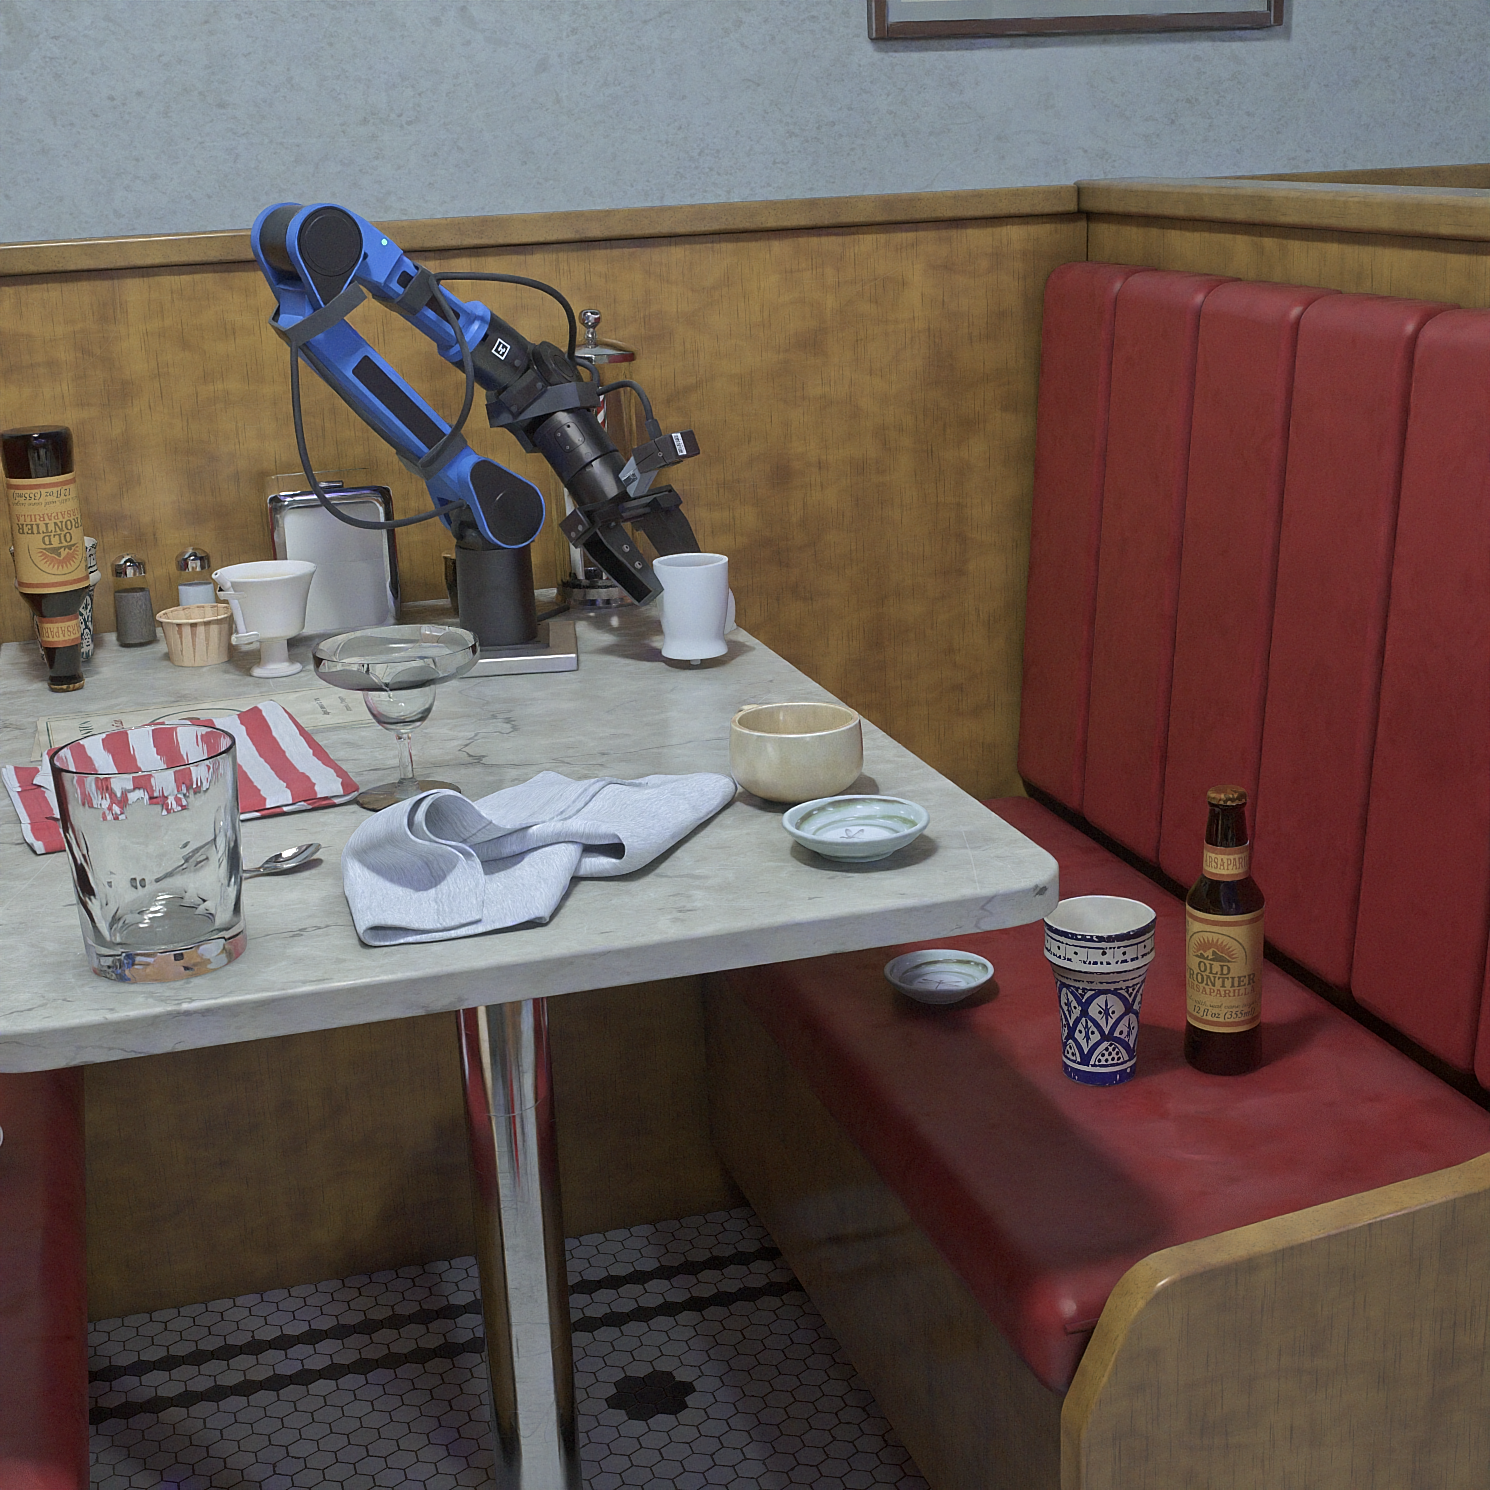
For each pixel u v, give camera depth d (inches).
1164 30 92.78
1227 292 78.64
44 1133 68.77
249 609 76.50
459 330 70.81
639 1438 83.38
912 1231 72.34
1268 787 76.86
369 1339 90.99
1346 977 73.14
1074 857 89.76
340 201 85.07
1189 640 81.91
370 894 53.47
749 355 90.53
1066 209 92.26
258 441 85.81
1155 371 83.43
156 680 77.95
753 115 88.76
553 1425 62.17
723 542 92.27
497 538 75.94
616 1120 97.70
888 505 93.94
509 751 67.29
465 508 75.97
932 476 94.17
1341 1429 57.67
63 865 58.46
